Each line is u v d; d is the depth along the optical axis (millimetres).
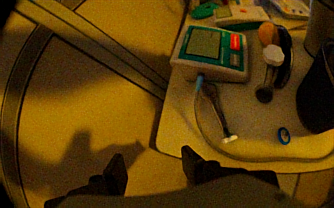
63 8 101
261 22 202
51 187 100
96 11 177
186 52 221
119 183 73
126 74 276
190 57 217
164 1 385
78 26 149
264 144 164
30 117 90
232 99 225
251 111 196
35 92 100
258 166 156
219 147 209
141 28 307
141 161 328
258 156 163
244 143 186
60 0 84
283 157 131
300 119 130
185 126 264
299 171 102
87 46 180
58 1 81
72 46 154
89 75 200
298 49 152
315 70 67
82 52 176
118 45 246
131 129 302
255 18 201
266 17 185
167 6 406
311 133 108
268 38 170
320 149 83
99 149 220
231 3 316
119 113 270
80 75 182
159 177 398
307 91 98
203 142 230
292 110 147
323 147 79
